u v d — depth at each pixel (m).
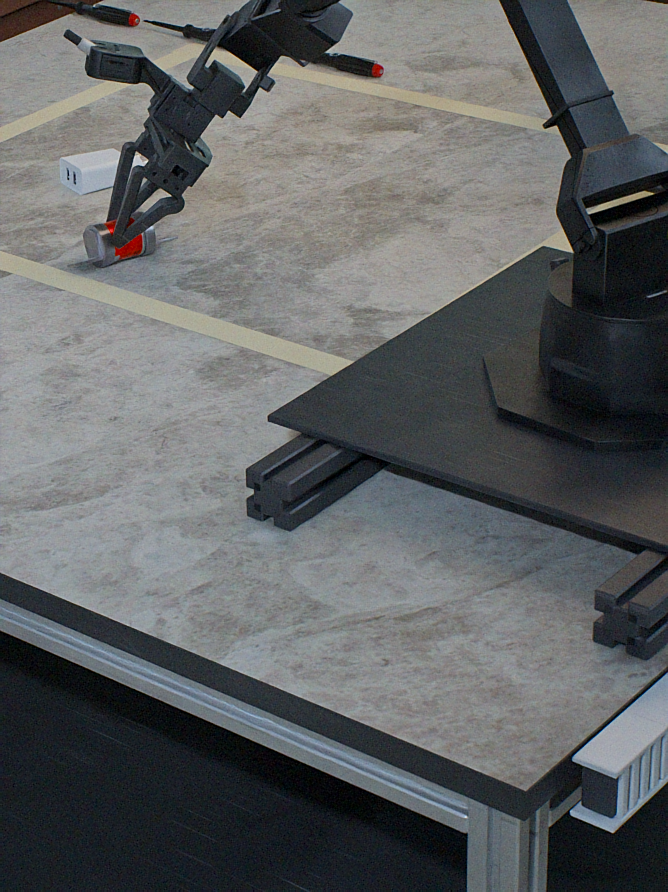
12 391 1.930
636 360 1.683
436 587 1.617
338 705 1.500
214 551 1.681
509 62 2.555
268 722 1.568
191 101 2.095
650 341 1.677
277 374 1.924
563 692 1.495
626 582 1.530
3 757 2.595
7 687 2.717
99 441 1.842
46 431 1.863
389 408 1.757
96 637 1.629
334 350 1.956
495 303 1.906
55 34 2.752
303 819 2.459
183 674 1.581
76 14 2.814
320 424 1.742
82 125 2.474
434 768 1.453
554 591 1.602
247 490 1.756
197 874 2.391
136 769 2.558
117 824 2.473
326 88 2.523
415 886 2.350
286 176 2.307
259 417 1.859
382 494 1.736
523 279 1.943
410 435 1.717
